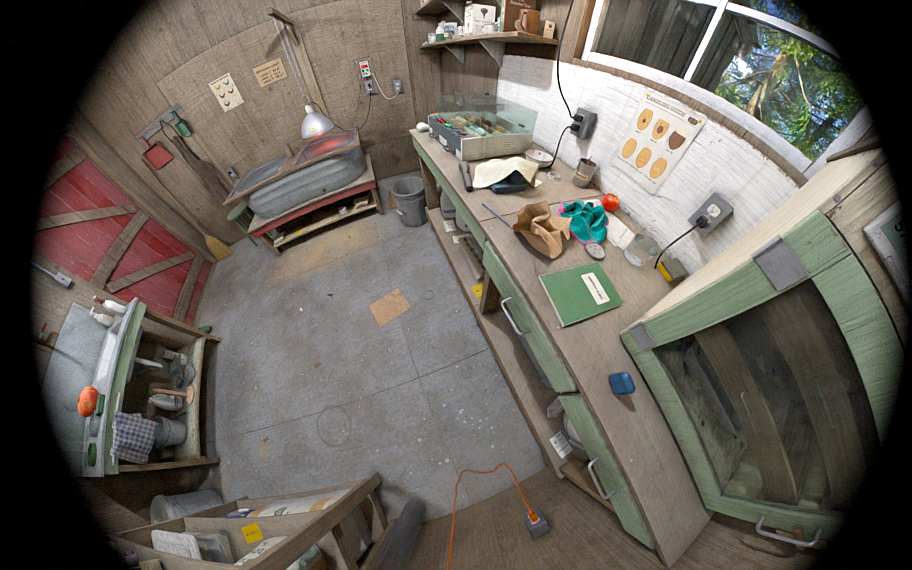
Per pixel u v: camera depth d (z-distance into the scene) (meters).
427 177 1.253
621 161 0.547
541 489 0.696
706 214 0.344
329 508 0.449
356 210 1.667
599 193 0.680
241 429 0.830
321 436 0.909
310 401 1.004
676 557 0.138
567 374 0.379
